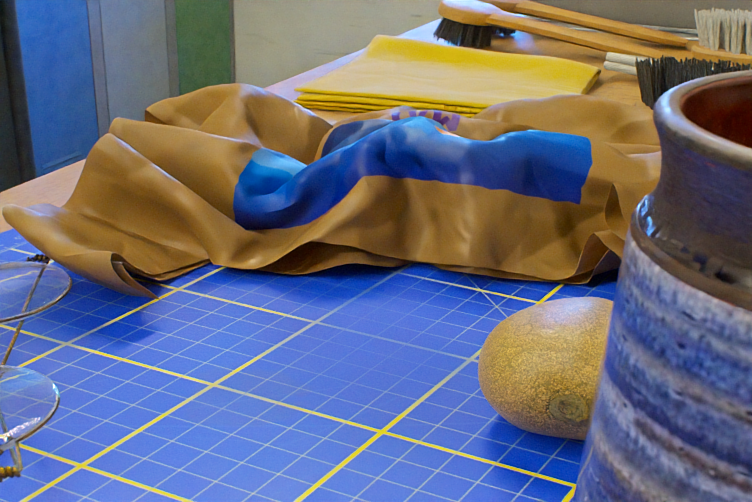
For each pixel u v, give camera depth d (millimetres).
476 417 300
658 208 184
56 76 2364
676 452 178
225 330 346
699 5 853
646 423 184
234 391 309
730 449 170
